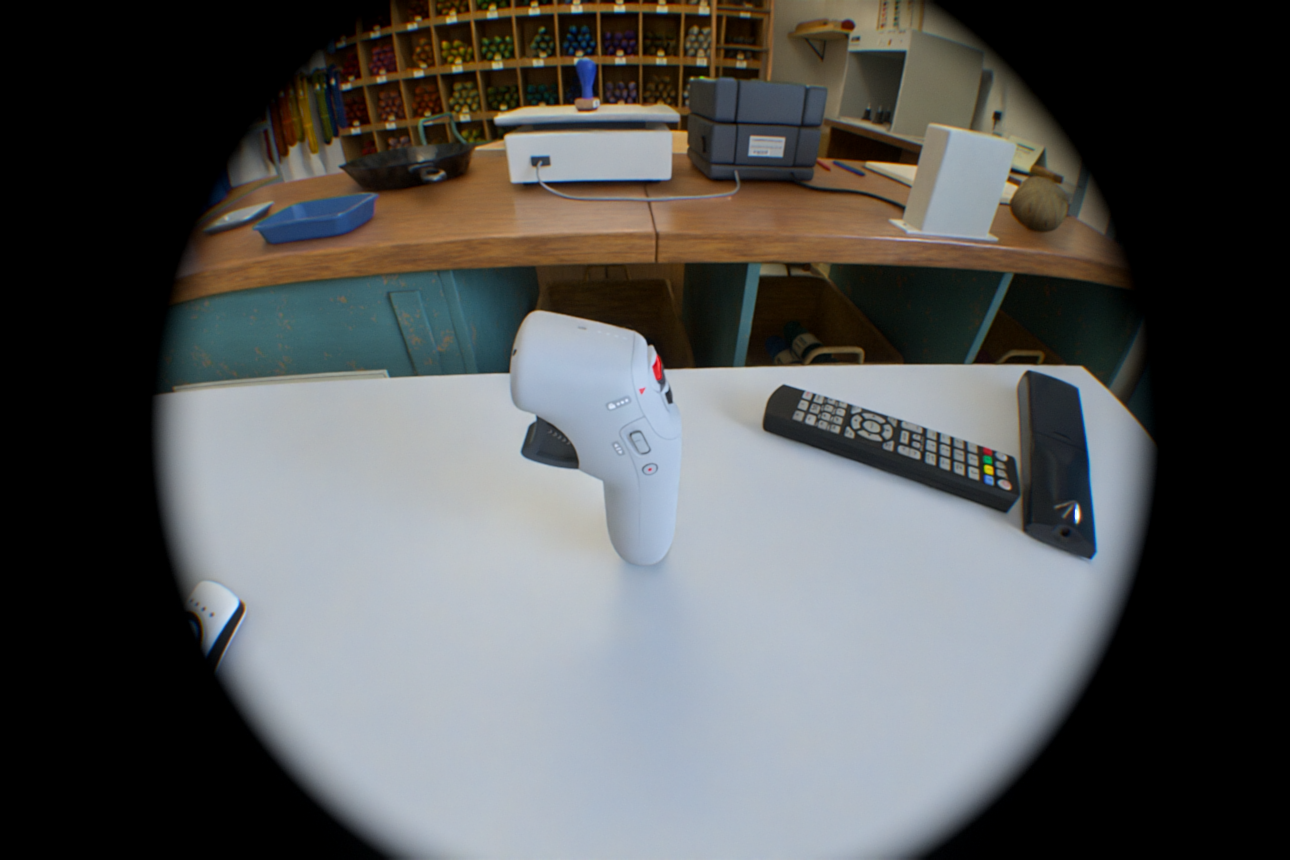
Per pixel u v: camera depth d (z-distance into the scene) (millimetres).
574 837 165
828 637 235
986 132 1728
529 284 1018
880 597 253
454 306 571
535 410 173
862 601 251
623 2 2947
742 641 234
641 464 197
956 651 226
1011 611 242
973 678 213
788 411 356
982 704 202
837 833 164
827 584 260
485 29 2973
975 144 467
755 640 235
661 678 219
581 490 315
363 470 326
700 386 416
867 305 989
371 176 684
